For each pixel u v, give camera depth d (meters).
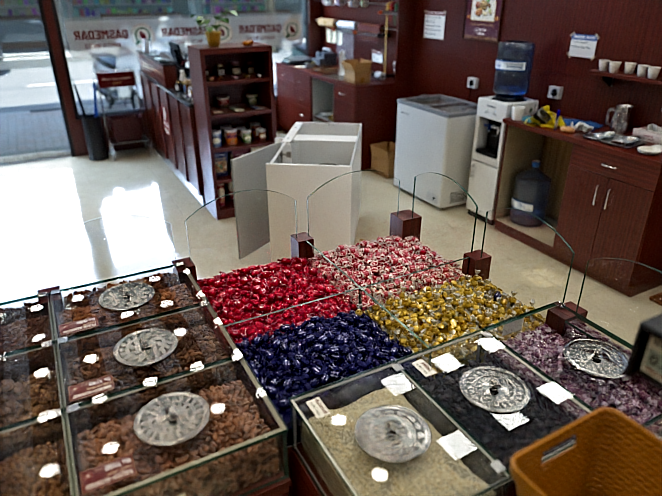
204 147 4.405
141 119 6.068
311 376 1.426
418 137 4.735
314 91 6.202
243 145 4.419
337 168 3.327
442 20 4.997
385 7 5.694
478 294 1.731
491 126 4.268
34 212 4.696
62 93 5.888
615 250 3.401
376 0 5.809
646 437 0.918
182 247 4.079
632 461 0.943
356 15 6.213
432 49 5.206
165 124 5.493
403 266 1.962
